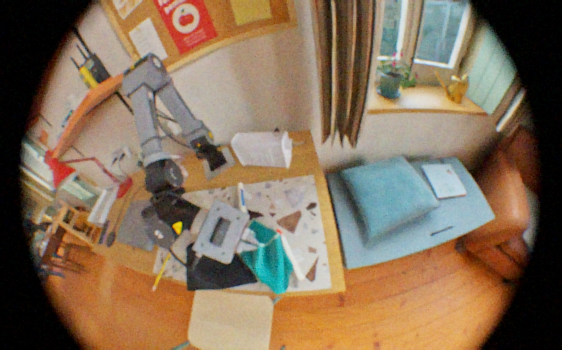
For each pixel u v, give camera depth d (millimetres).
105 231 489
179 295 893
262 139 419
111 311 755
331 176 731
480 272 469
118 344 537
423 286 618
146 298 874
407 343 440
